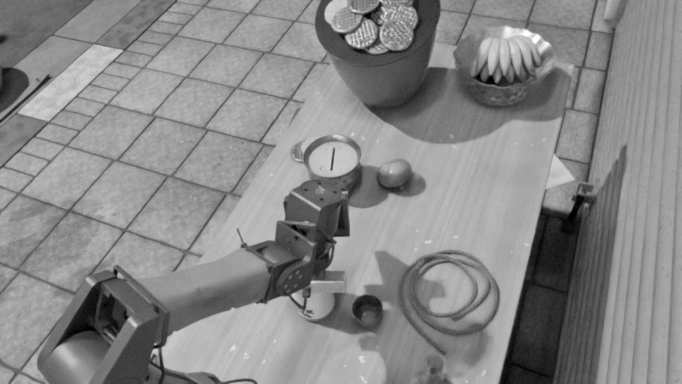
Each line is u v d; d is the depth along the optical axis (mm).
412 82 1141
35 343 1777
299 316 932
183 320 542
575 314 1501
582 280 1553
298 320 927
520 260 959
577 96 2271
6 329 1822
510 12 2712
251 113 2411
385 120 1227
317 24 1103
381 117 1235
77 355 489
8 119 2559
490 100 1221
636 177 1205
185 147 2313
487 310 904
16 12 3216
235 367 884
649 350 776
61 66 2799
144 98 2560
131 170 2255
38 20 3129
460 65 1196
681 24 1178
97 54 2837
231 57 2704
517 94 1216
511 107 1213
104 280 506
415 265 974
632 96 1582
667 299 774
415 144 1169
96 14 3105
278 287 658
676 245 776
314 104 1288
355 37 1047
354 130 1216
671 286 758
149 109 2503
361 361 869
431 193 1077
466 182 1086
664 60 1237
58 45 2933
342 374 859
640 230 1031
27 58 2880
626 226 1149
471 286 936
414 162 1135
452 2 2821
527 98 1227
